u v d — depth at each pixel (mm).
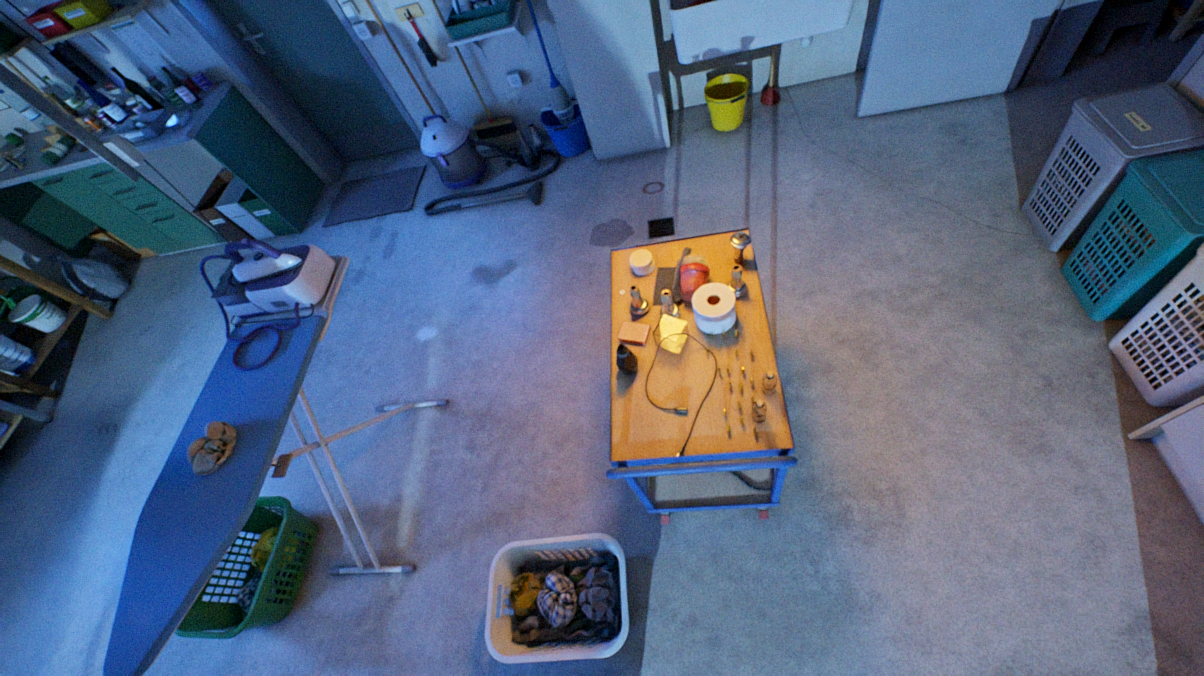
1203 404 1483
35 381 3466
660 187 3043
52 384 3402
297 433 1899
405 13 2826
